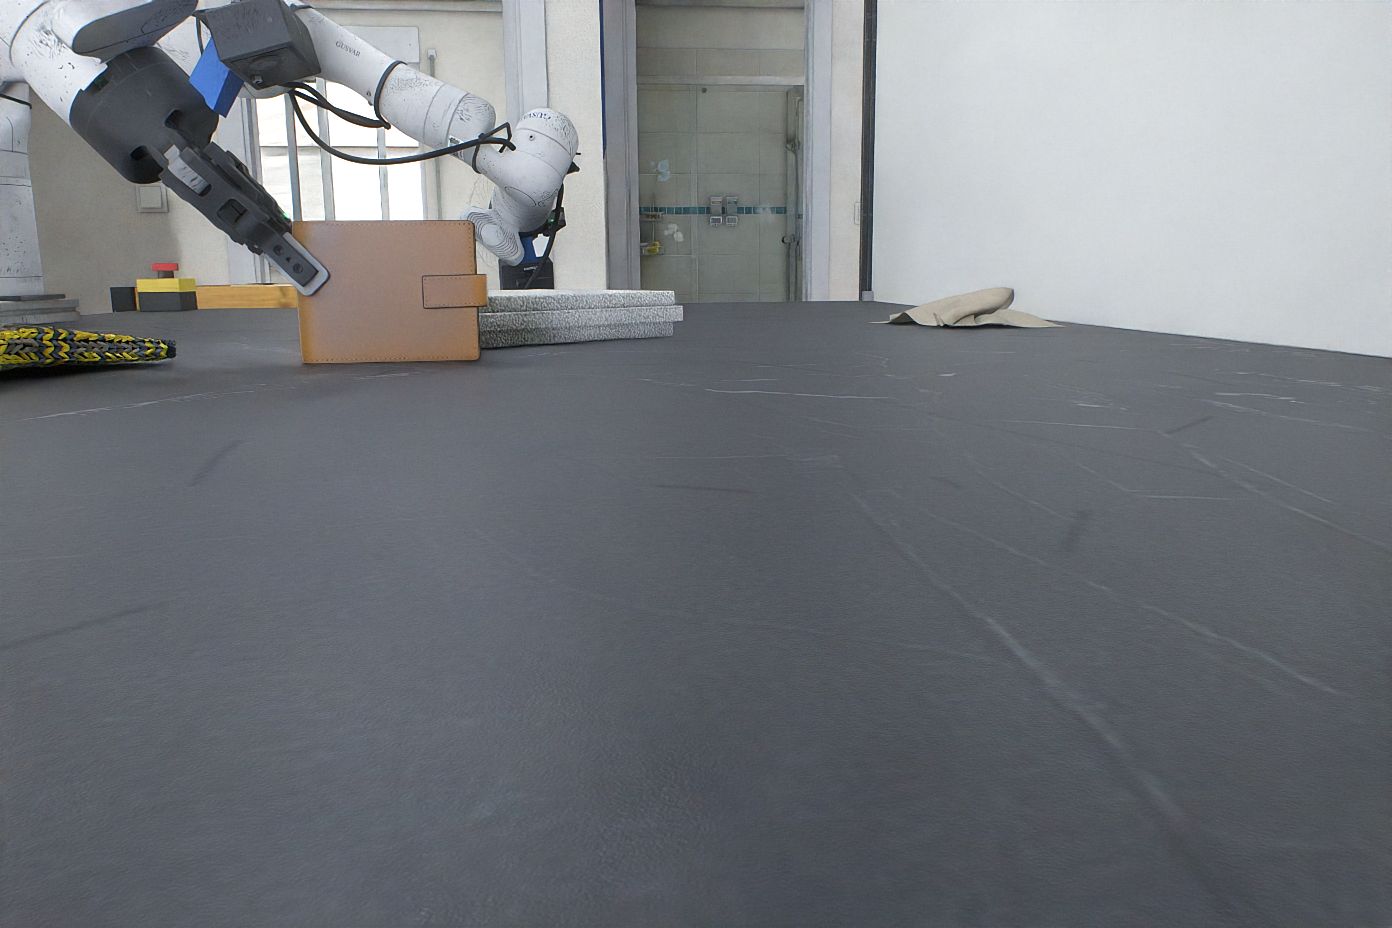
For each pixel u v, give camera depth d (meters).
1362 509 0.246
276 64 0.646
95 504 0.264
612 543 0.222
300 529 0.236
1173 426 0.376
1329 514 0.241
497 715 0.136
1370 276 0.655
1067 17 1.073
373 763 0.123
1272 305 0.752
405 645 0.162
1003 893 0.096
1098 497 0.261
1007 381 0.530
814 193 4.067
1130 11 0.944
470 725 0.133
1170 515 0.242
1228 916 0.093
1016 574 0.196
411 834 0.107
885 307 1.564
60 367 0.666
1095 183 1.020
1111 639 0.162
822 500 0.261
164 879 0.100
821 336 0.901
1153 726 0.131
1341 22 0.675
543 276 1.318
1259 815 0.110
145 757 0.125
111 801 0.115
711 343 0.827
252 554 0.216
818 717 0.135
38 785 0.119
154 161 0.647
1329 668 0.149
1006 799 0.113
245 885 0.099
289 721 0.135
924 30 1.552
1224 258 0.809
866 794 0.115
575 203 3.062
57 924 0.093
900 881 0.098
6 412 0.446
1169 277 0.890
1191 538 0.221
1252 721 0.132
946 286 1.479
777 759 0.123
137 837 0.107
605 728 0.132
